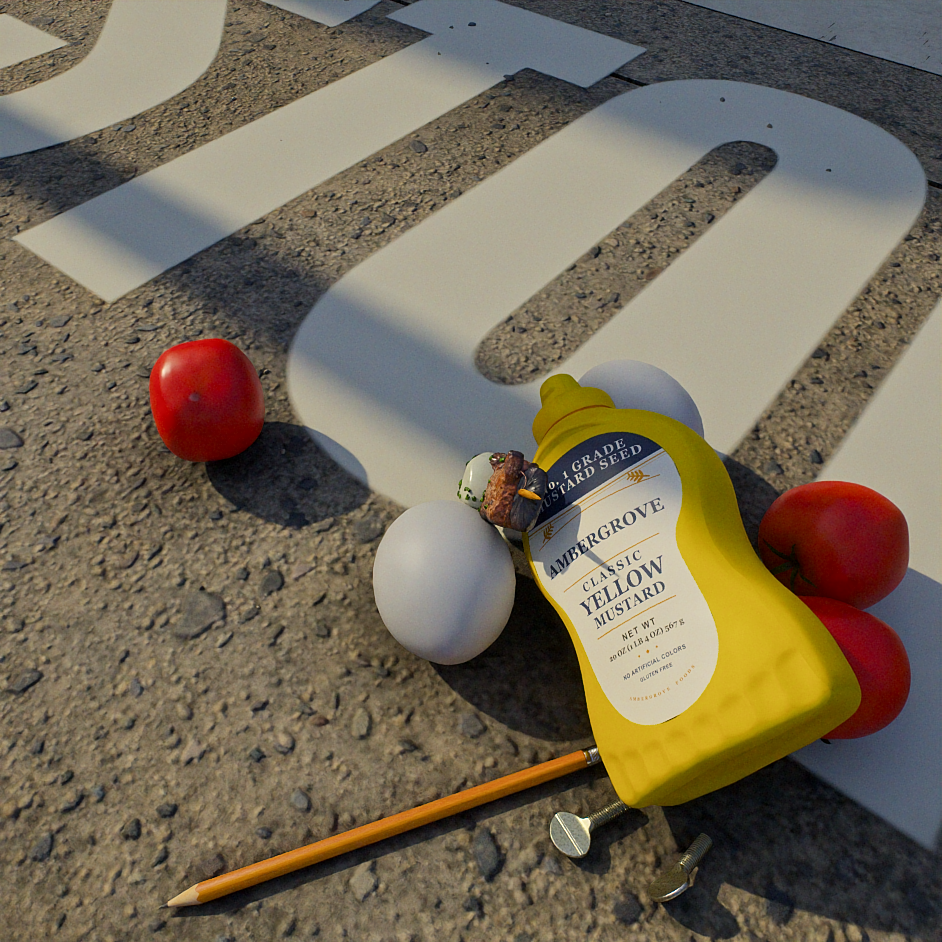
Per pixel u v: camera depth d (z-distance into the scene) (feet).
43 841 1.032
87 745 1.113
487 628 1.094
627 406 1.288
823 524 1.139
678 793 1.009
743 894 1.004
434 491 1.406
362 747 1.117
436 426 1.507
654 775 0.933
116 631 1.227
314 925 0.975
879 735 1.134
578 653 1.071
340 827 1.048
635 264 1.852
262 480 1.422
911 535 1.360
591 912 0.989
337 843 1.013
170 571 1.297
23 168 2.081
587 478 1.107
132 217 1.936
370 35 2.645
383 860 1.023
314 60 2.518
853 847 1.042
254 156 2.128
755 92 2.411
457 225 1.935
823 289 1.794
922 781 1.093
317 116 2.275
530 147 2.189
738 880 1.014
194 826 1.046
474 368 1.611
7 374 1.586
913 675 1.194
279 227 1.927
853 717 1.018
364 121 2.260
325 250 1.869
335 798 1.072
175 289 1.767
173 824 1.048
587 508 1.096
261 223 1.936
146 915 0.979
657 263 1.856
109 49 2.537
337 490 1.410
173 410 1.295
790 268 1.843
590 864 1.024
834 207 2.011
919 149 2.214
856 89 2.444
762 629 0.908
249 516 1.371
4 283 1.772
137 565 1.304
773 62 2.558
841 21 2.768
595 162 2.134
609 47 2.602
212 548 1.327
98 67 2.454
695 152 2.176
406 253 1.858
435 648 1.081
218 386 1.312
